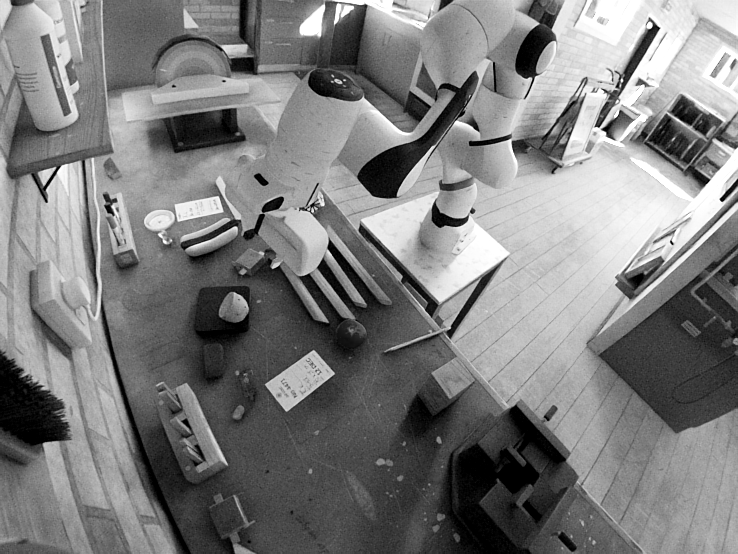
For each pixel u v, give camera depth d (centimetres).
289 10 300.1
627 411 182.3
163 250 70.1
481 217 269.9
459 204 95.9
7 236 26.7
